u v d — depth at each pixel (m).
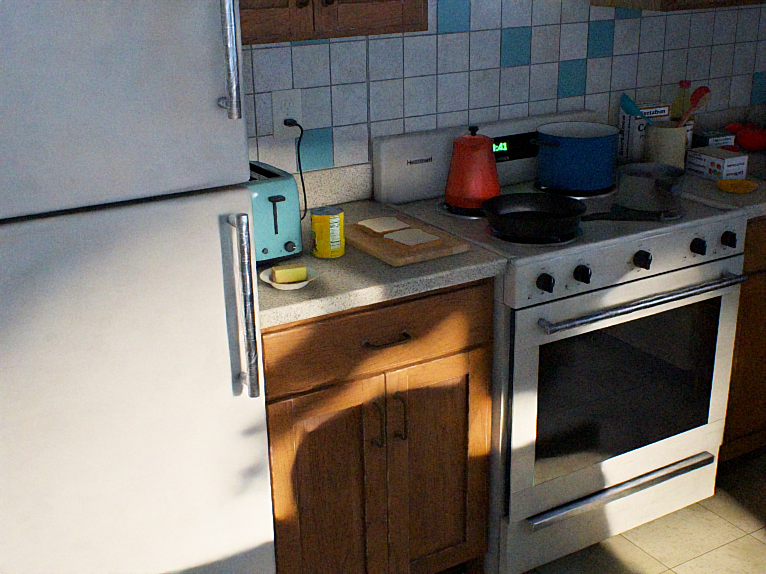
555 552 2.592
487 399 2.370
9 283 1.568
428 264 2.202
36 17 1.473
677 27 3.141
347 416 2.176
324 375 2.107
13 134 1.505
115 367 1.702
